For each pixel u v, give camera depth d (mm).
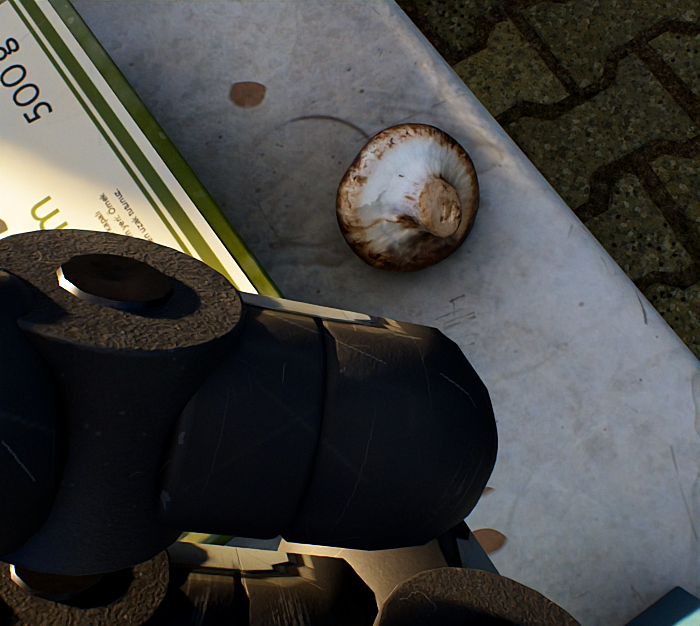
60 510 62
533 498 262
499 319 278
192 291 68
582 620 252
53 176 248
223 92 310
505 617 85
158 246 74
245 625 79
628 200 1057
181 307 65
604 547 257
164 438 62
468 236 287
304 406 64
